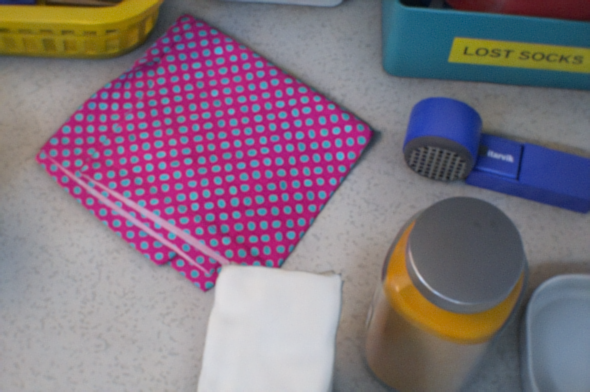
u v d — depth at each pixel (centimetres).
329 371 55.8
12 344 76.2
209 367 55.9
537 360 76.8
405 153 82.0
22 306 77.7
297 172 83.4
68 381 75.0
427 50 85.5
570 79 87.9
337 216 82.7
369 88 88.9
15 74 88.3
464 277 61.0
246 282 58.5
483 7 88.7
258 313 57.3
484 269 61.3
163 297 78.6
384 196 83.7
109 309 78.0
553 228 82.8
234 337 56.7
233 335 56.7
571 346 77.5
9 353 75.8
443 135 79.5
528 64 86.3
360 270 80.4
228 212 81.1
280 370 55.9
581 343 77.6
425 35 83.7
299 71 89.5
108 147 83.4
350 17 92.7
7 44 89.4
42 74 88.4
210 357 56.1
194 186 81.9
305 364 56.0
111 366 75.7
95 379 75.1
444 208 63.2
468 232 62.5
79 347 76.3
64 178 82.6
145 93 86.2
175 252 79.8
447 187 84.4
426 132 80.1
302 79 89.1
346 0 93.6
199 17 92.0
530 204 83.9
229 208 81.2
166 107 85.5
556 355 77.1
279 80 87.0
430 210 63.1
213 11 92.4
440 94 88.9
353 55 90.6
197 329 77.5
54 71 88.6
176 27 89.4
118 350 76.4
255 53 88.6
